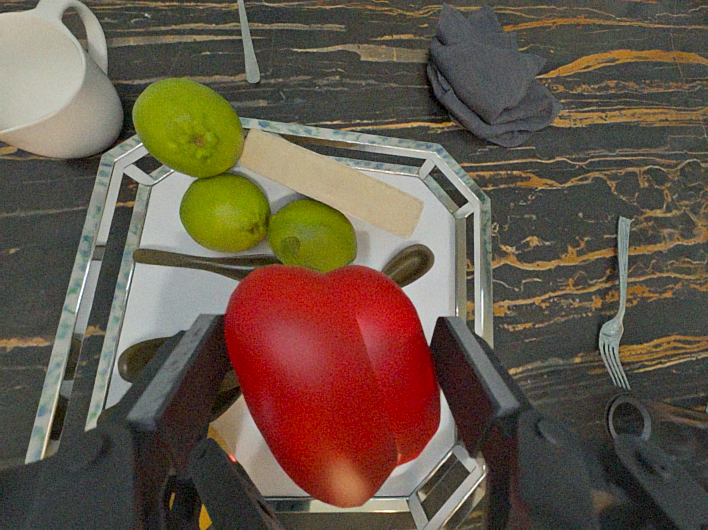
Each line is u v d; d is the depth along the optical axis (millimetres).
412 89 291
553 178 293
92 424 197
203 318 82
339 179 177
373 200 173
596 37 336
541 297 268
